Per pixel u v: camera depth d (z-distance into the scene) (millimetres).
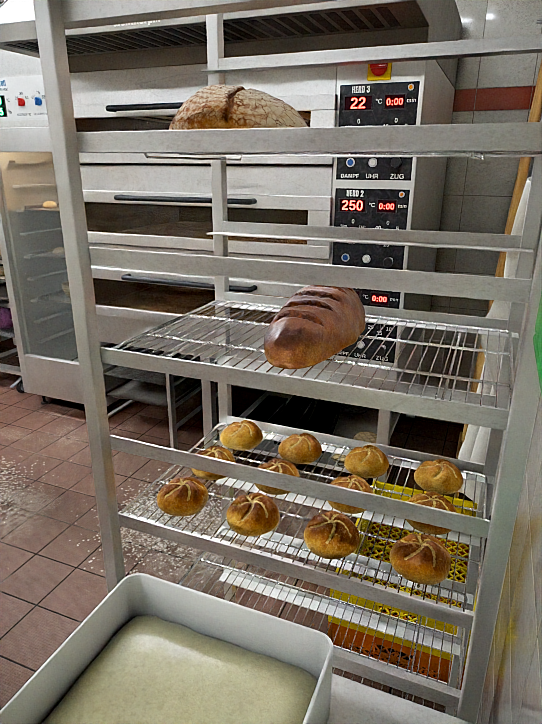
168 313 2409
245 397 3545
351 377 1122
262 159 2015
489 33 2538
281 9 1578
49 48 659
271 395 3131
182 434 3054
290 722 521
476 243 948
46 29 653
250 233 1105
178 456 822
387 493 2073
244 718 527
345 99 1865
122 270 2424
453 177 2791
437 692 775
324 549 824
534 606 709
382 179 1905
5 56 2663
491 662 1132
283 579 1988
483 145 534
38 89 2650
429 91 1888
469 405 623
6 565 2051
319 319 793
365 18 1622
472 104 2655
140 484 2574
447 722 578
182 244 2262
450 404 632
